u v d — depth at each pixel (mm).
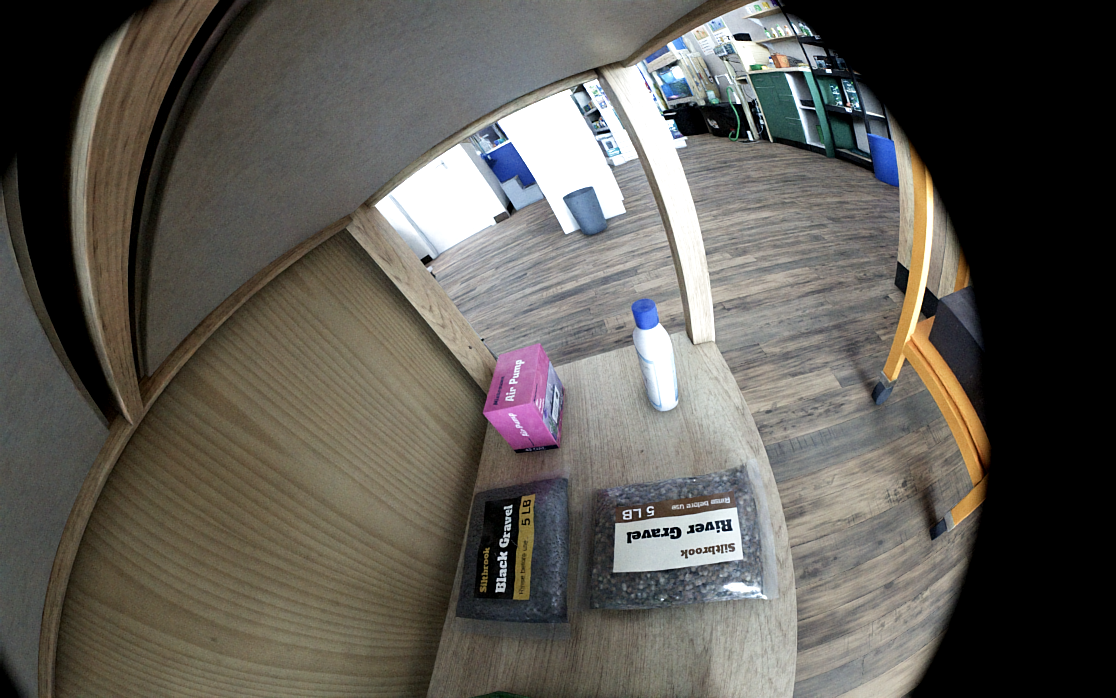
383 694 314
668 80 1957
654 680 213
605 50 102
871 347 247
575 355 946
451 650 384
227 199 84
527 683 294
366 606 352
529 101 244
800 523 291
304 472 336
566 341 1018
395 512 442
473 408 697
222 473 249
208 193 67
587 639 298
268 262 251
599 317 992
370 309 486
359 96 78
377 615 361
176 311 128
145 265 67
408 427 509
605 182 1349
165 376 180
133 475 164
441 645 398
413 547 453
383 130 141
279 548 282
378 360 481
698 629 222
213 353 259
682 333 494
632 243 1185
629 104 195
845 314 332
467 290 1982
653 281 933
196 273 118
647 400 467
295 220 203
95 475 110
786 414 408
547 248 1708
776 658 130
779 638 143
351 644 311
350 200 294
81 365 88
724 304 669
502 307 1487
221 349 268
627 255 1142
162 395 203
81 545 95
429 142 254
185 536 197
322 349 392
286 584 274
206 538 216
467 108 187
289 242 254
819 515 266
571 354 961
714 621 215
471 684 329
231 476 257
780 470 371
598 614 312
